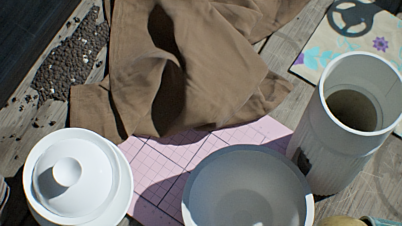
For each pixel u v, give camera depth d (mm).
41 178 742
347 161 725
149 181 821
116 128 832
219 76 835
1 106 413
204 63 836
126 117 831
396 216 828
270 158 792
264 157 793
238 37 864
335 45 899
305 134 741
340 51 896
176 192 818
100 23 891
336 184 794
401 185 842
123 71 854
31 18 417
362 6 920
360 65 712
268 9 909
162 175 824
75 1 435
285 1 910
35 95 851
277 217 798
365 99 739
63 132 761
